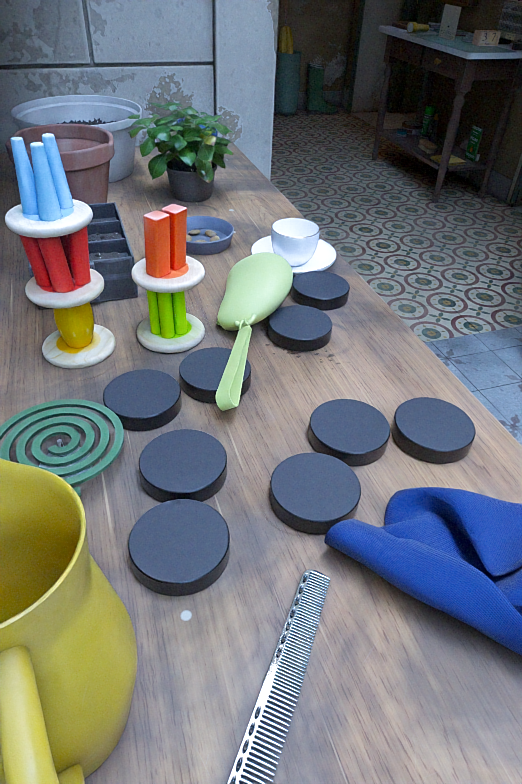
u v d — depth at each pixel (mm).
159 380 565
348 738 336
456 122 3099
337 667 368
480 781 321
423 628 391
